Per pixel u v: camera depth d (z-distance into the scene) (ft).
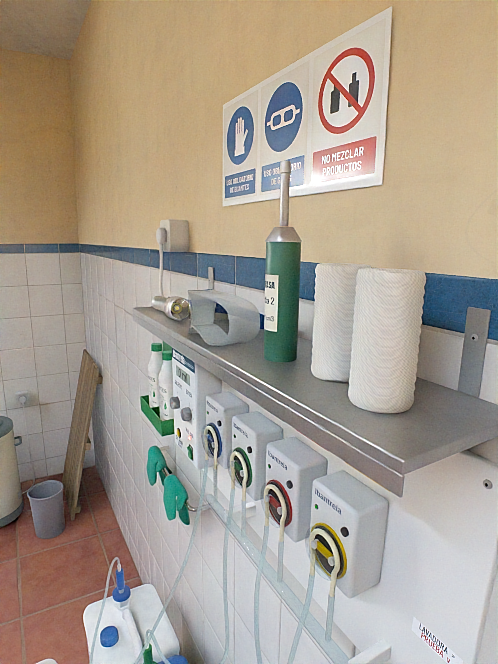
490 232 1.288
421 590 1.600
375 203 1.688
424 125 1.452
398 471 0.981
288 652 2.652
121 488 7.311
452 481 1.443
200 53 2.964
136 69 4.341
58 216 8.684
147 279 4.632
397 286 1.150
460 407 1.284
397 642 1.734
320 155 1.933
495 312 1.299
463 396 1.378
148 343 4.836
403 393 1.222
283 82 2.123
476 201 1.317
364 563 1.699
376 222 1.693
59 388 9.348
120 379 6.429
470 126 1.306
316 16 1.873
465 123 1.319
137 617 4.213
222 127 2.773
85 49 6.730
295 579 2.495
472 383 1.376
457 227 1.385
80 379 8.929
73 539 7.538
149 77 3.992
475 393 1.369
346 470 1.937
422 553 1.584
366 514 1.641
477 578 1.382
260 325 1.976
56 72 8.143
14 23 6.698
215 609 3.765
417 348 1.234
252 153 2.452
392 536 1.716
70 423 9.612
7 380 8.779
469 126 1.309
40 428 9.296
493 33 1.206
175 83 3.425
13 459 7.802
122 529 7.677
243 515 2.726
